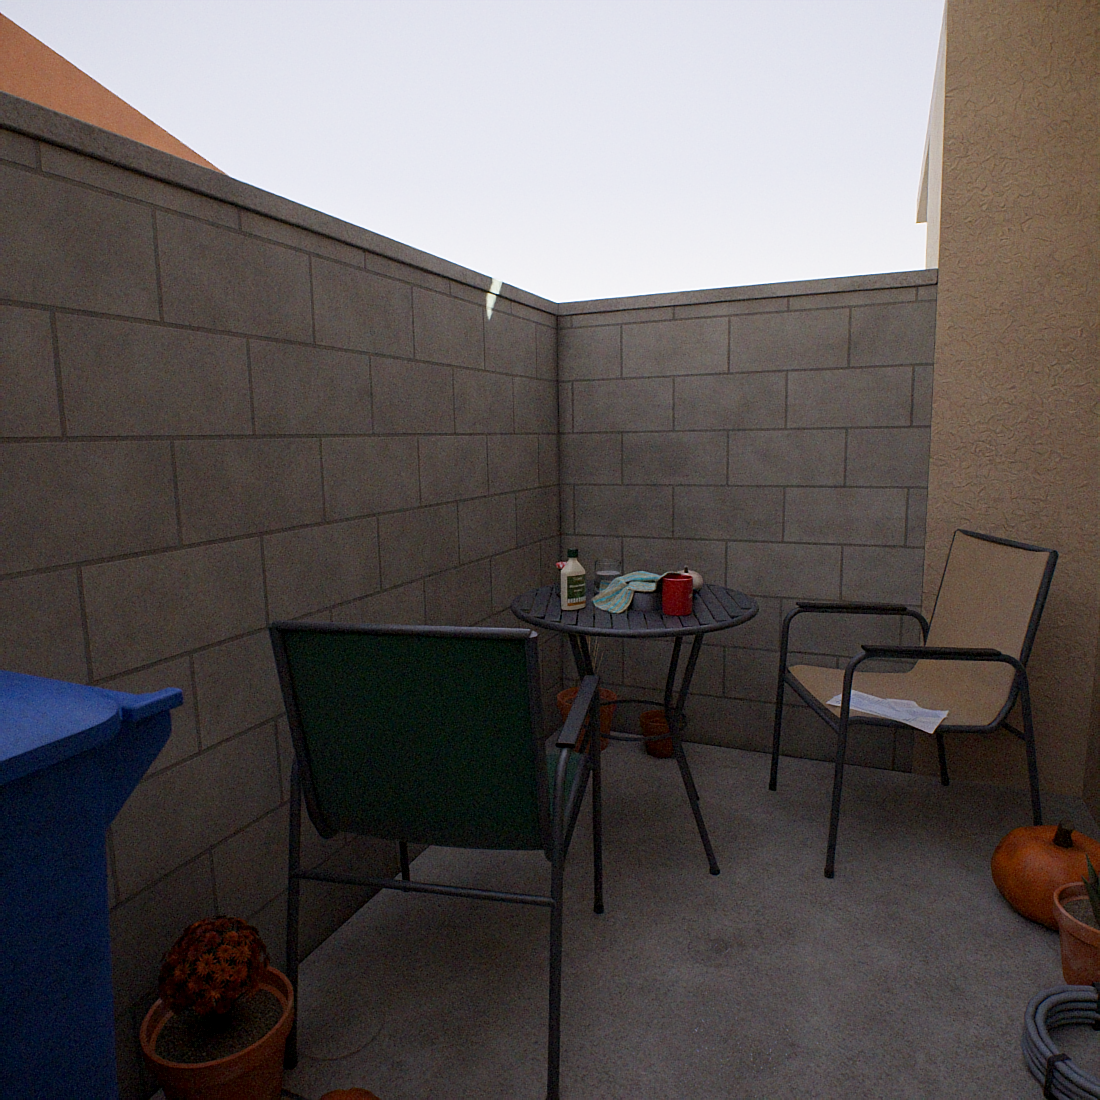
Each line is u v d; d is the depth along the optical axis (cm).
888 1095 134.0
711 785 257.9
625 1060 143.7
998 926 179.7
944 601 237.8
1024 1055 139.1
